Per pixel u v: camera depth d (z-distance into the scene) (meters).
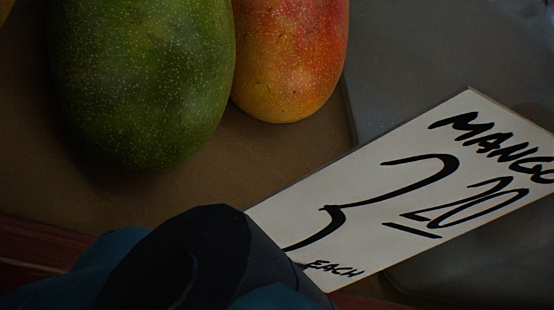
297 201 0.277
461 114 0.242
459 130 0.250
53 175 0.363
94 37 0.349
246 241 0.107
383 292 0.499
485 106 0.239
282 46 0.434
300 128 0.508
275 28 0.434
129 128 0.354
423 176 0.274
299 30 0.438
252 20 0.435
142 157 0.364
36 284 0.140
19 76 0.372
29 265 0.276
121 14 0.350
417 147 0.256
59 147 0.372
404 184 0.277
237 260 0.105
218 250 0.109
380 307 0.402
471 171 0.275
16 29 0.381
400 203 0.289
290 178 0.481
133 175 0.380
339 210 0.288
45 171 0.361
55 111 0.379
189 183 0.422
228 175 0.445
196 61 0.361
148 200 0.397
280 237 0.301
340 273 0.341
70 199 0.365
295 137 0.500
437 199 0.291
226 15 0.382
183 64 0.357
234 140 0.460
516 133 0.256
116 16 0.349
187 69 0.358
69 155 0.374
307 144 0.506
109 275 0.121
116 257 0.205
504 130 0.254
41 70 0.382
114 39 0.348
